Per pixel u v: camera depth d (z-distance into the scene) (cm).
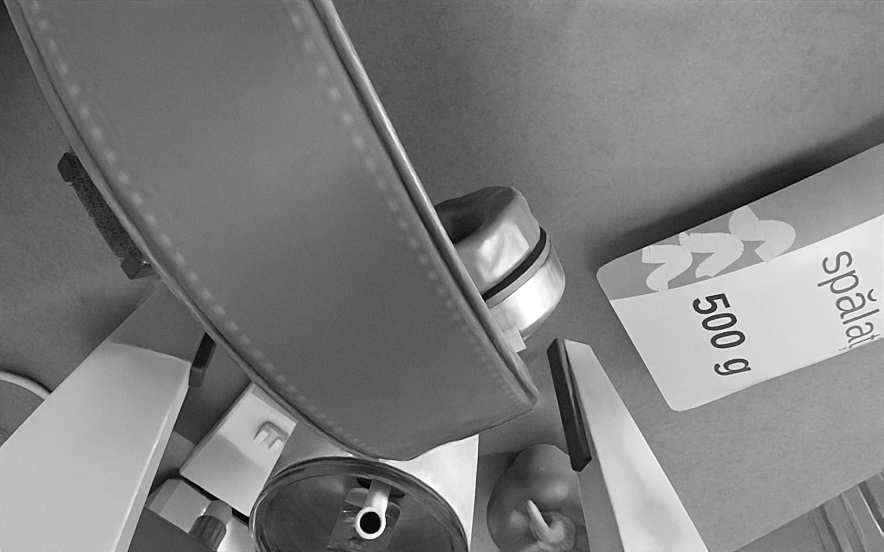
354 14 31.2
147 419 8.8
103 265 41.7
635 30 29.4
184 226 8.6
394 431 12.1
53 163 38.4
